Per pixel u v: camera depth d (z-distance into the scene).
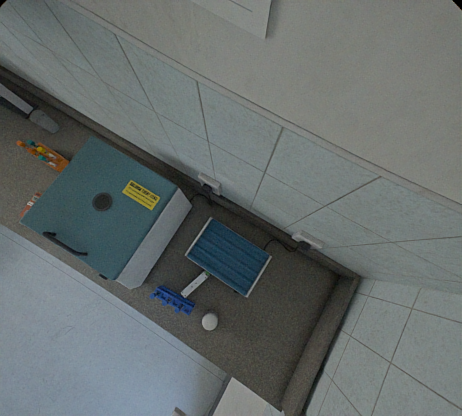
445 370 0.398
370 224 0.375
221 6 0.185
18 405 1.549
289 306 0.795
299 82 0.208
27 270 1.723
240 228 0.854
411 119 0.185
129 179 0.619
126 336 1.621
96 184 0.617
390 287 0.604
